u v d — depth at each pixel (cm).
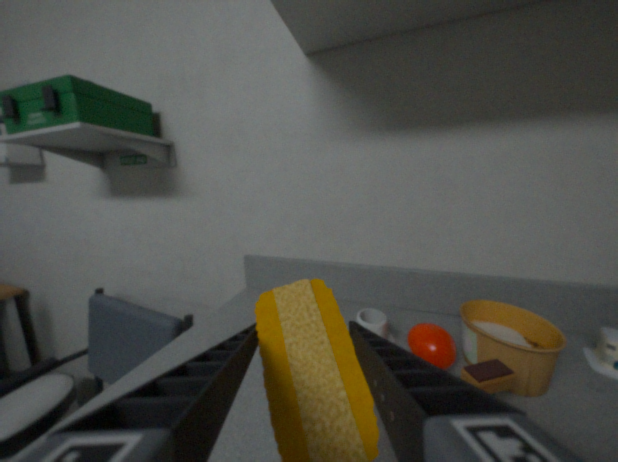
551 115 35.9
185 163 60.9
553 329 29.0
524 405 25.9
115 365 62.9
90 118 46.2
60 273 89.5
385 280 46.8
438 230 43.8
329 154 48.1
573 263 38.0
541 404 26.0
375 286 47.7
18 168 87.1
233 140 55.0
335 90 45.7
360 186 47.2
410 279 45.2
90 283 84.1
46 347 103.4
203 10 52.1
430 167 42.5
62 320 94.9
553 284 37.9
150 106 58.2
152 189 66.3
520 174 38.4
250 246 58.4
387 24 38.2
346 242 50.1
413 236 45.4
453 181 41.7
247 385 29.4
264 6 47.5
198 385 8.4
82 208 78.3
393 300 47.0
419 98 41.3
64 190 80.0
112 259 77.6
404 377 8.9
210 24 52.1
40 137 48.8
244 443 22.8
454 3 34.1
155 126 62.1
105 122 48.7
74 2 64.3
